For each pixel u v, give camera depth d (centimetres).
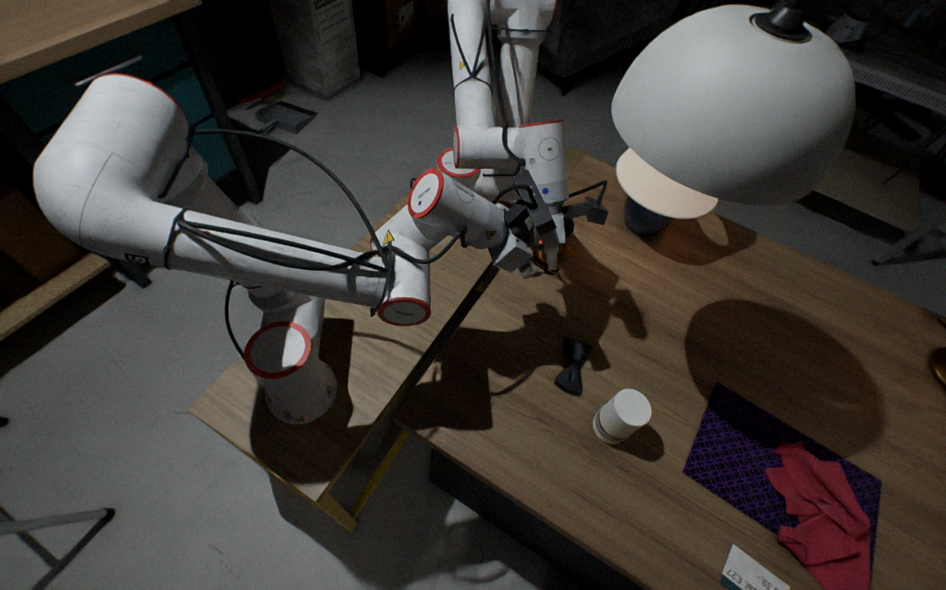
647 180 101.2
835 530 80.8
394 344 107.0
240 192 209.7
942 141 305.0
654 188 100.8
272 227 199.9
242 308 175.4
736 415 93.6
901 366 105.7
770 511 83.2
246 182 194.6
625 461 85.9
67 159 48.2
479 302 103.1
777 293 114.6
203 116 161.9
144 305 171.5
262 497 138.9
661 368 98.4
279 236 57.9
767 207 245.1
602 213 75.4
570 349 96.4
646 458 86.7
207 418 92.7
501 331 99.3
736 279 115.8
